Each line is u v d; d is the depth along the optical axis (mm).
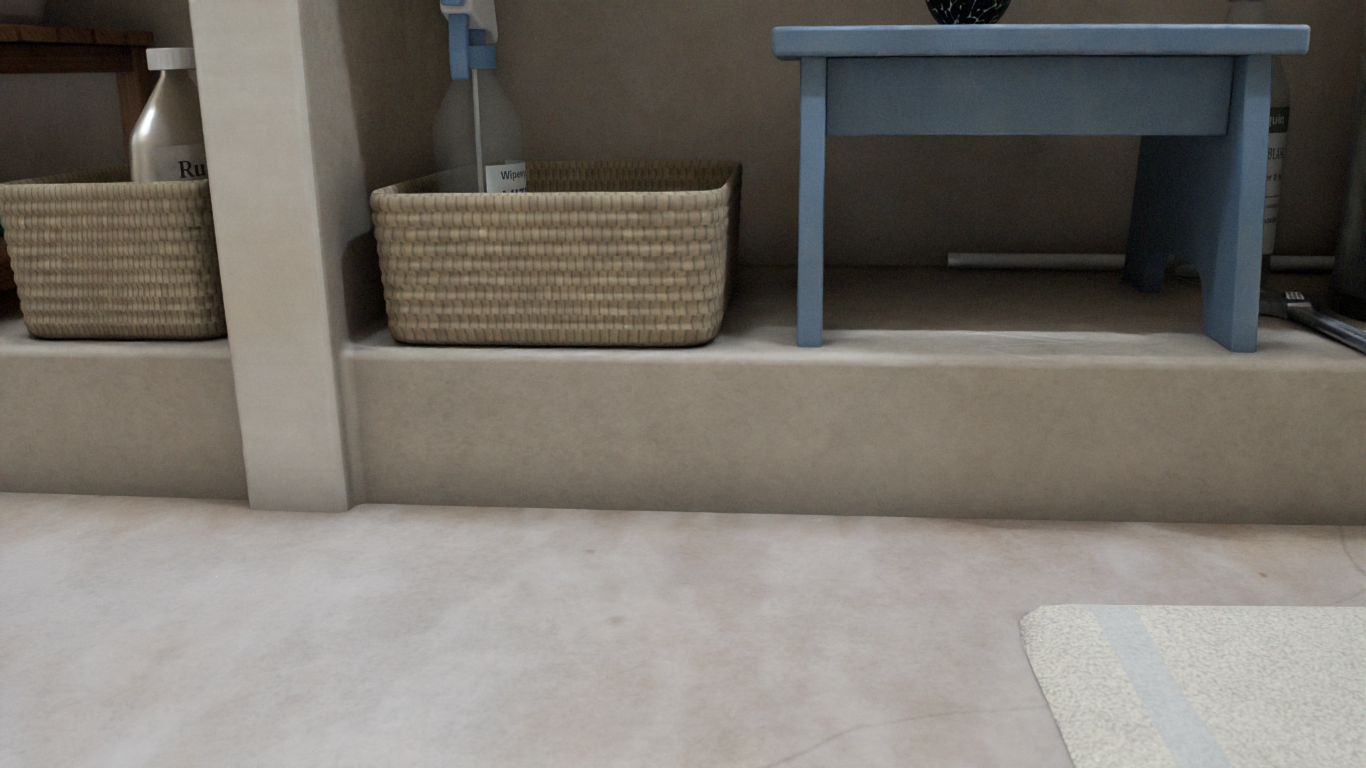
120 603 682
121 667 606
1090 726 527
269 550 759
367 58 847
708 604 674
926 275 1069
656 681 588
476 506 833
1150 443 768
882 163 1103
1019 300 948
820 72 768
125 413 841
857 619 652
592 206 762
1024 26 739
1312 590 675
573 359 794
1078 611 635
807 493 804
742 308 929
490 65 837
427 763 519
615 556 743
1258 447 761
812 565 725
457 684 588
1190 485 774
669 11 1083
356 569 728
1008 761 514
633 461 810
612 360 792
